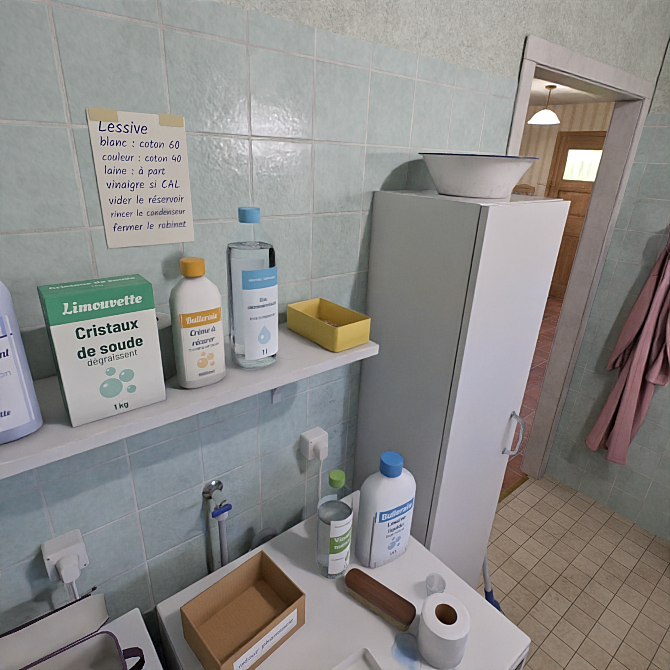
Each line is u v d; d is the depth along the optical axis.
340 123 0.937
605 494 2.436
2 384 0.537
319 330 0.884
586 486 2.512
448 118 1.141
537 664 1.664
